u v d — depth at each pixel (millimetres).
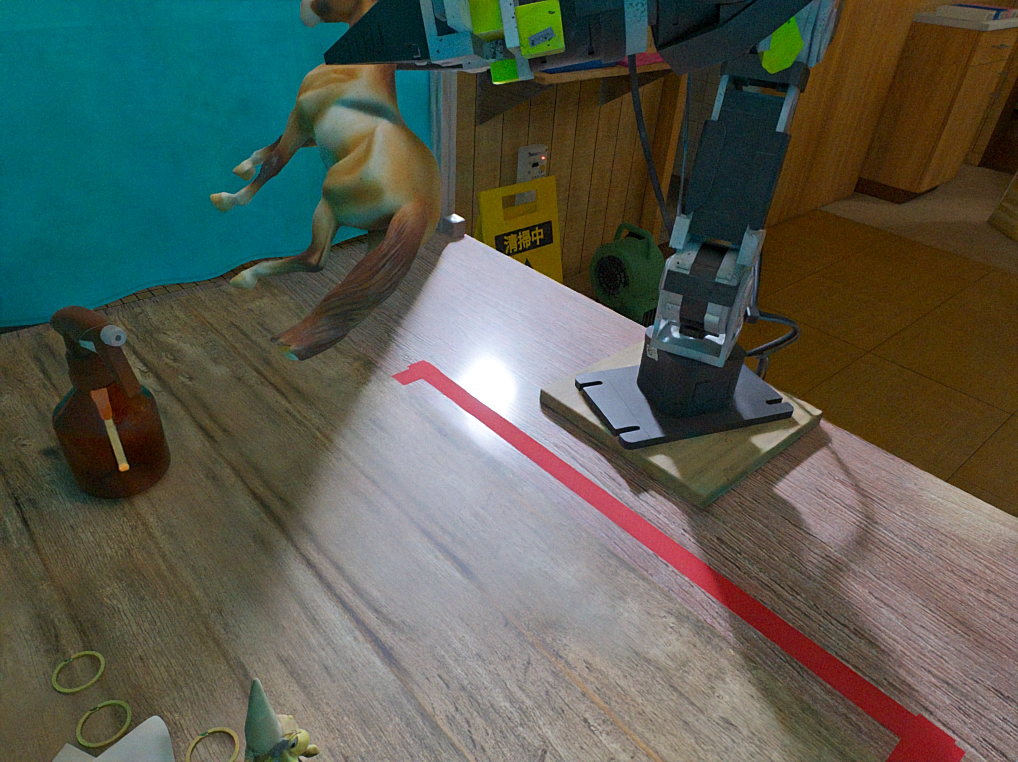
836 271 3011
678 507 678
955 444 2042
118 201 896
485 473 698
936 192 4004
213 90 914
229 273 2642
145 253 948
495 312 977
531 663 527
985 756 494
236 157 976
